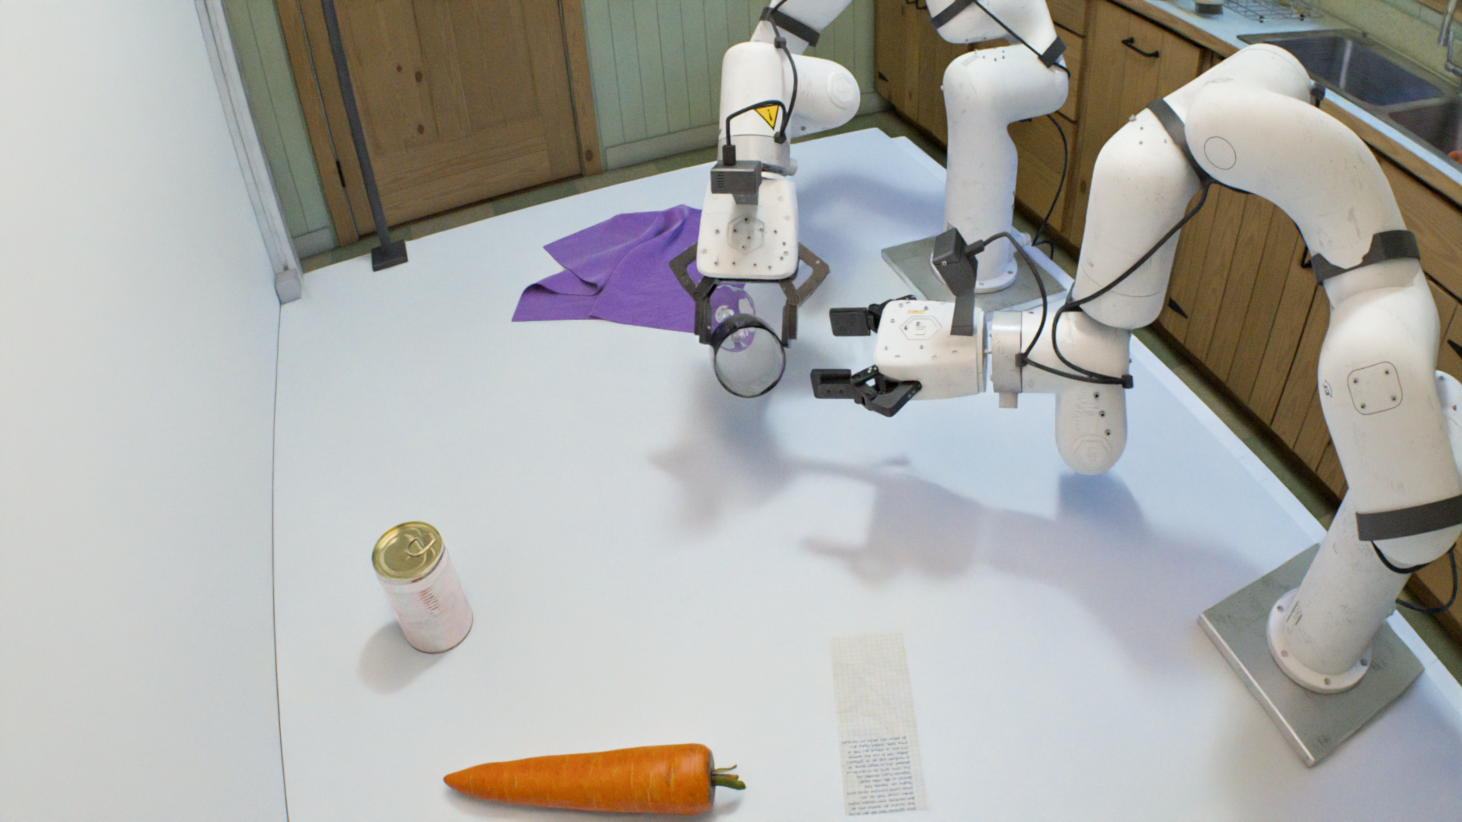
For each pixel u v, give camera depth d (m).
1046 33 1.108
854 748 0.787
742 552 0.966
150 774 0.507
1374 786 0.674
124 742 0.486
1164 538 0.931
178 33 0.996
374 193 1.379
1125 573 0.903
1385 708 0.732
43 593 0.440
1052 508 0.979
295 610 0.931
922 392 0.874
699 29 3.186
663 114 3.336
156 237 0.814
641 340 1.246
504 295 1.351
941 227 1.418
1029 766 0.755
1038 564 0.924
